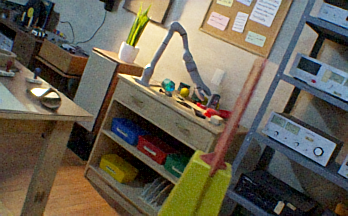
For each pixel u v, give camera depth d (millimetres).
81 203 2472
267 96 2127
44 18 3768
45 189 1462
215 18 2854
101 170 2829
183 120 2375
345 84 1946
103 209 2515
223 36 2813
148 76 2589
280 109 2561
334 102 1920
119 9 3426
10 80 1425
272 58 2607
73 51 3224
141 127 2853
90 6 3644
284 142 2099
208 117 2482
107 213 2488
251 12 2694
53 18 3959
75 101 3140
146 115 2539
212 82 2857
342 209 2195
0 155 2602
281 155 2542
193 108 2466
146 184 2658
